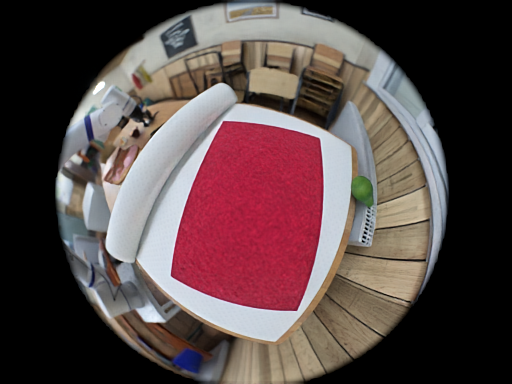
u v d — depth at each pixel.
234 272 0.201
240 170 0.270
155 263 0.204
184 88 1.516
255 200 0.246
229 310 0.172
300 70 0.786
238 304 0.175
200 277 0.196
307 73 0.594
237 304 0.175
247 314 0.167
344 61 0.338
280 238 0.220
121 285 0.194
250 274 0.199
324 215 0.234
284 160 0.275
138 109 0.265
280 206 0.241
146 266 0.198
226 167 0.274
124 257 0.152
